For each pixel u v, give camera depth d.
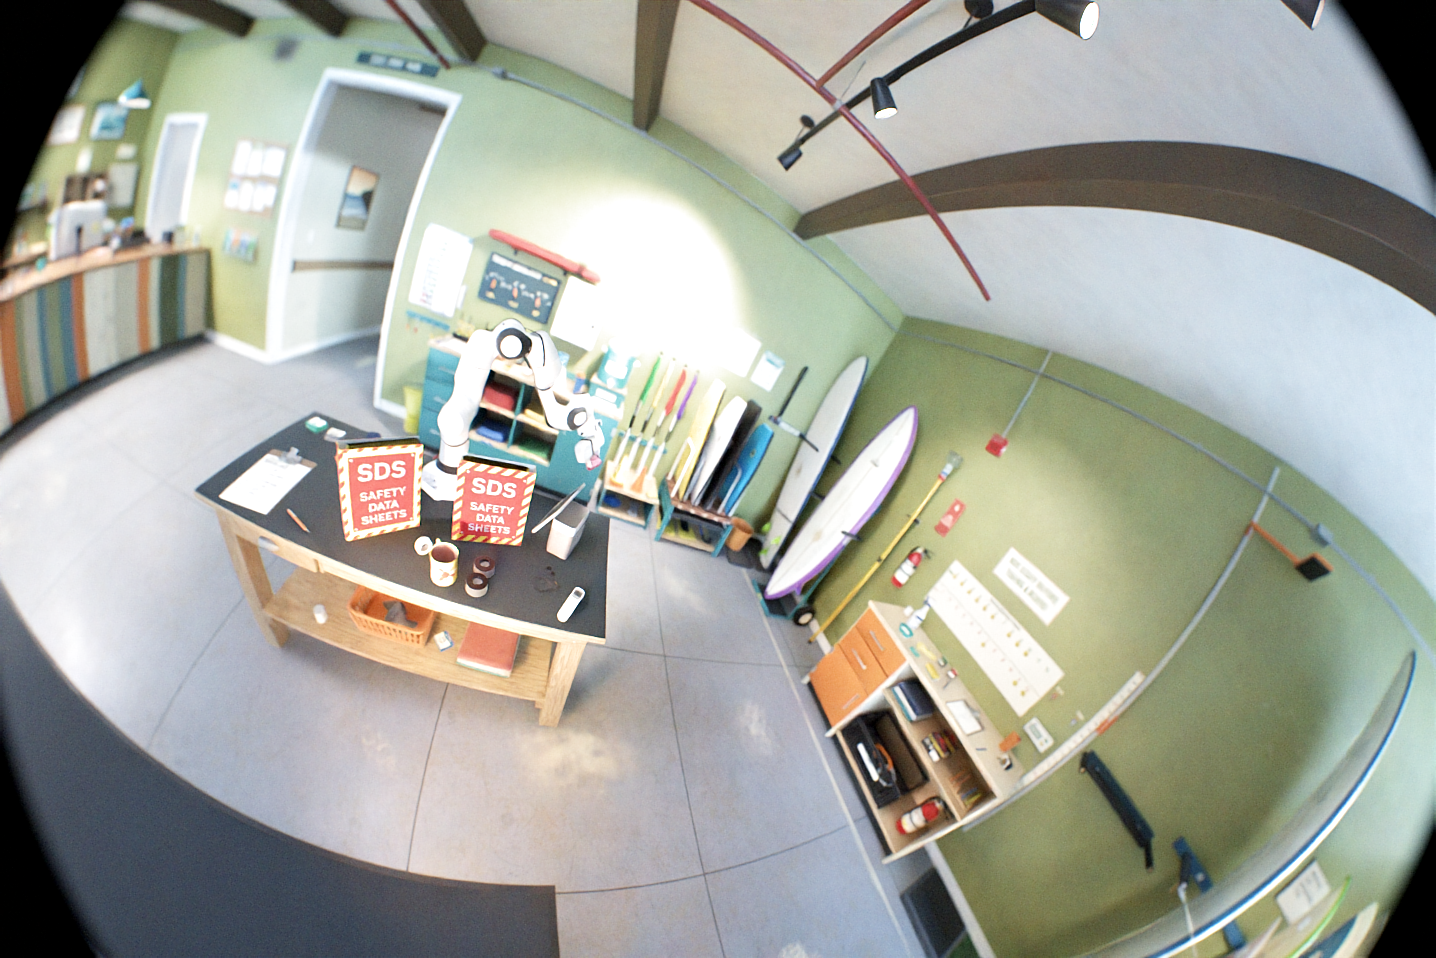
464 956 0.398
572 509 1.215
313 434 0.774
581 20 0.871
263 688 0.509
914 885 1.231
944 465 2.437
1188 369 0.774
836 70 0.688
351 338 2.539
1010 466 1.944
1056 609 1.451
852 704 1.996
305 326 1.734
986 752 1.283
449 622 1.163
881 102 0.679
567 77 1.396
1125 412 1.267
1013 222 1.103
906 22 0.505
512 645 1.202
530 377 2.215
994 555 1.908
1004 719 1.501
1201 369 0.693
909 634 1.996
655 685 1.821
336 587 0.878
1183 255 0.461
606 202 2.028
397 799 0.667
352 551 0.652
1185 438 0.893
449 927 0.448
